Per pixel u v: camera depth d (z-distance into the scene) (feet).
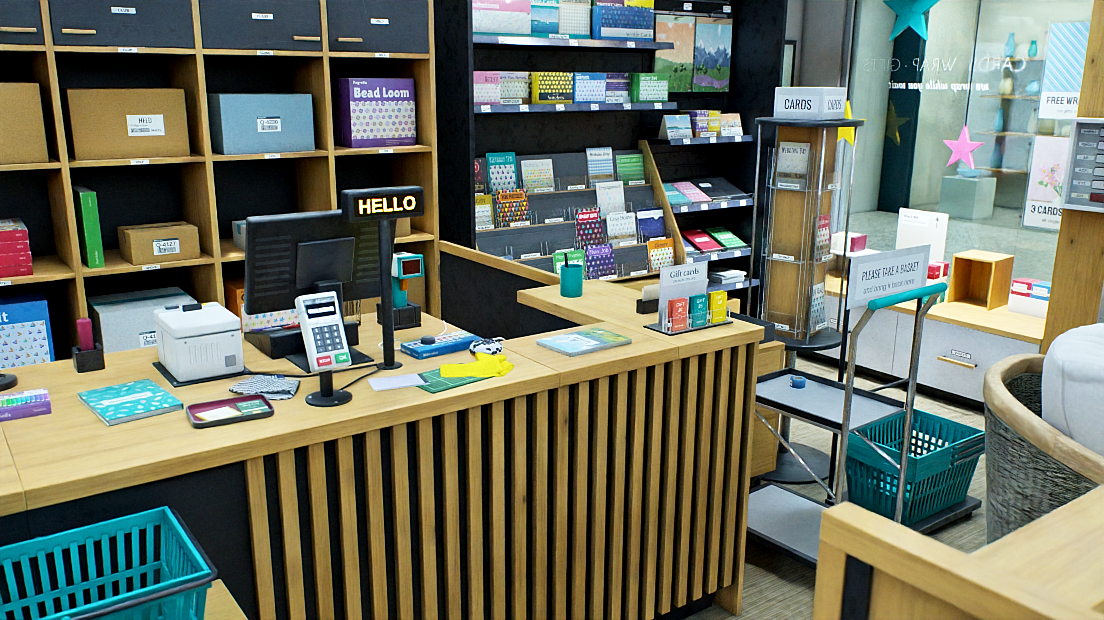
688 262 16.526
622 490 7.811
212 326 6.731
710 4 16.707
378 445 6.307
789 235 11.786
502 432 6.917
